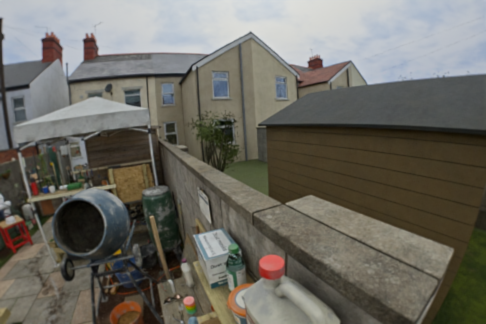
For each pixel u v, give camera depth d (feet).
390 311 0.682
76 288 6.087
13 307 4.367
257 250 1.911
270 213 1.798
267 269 1.062
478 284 4.613
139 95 33.721
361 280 0.879
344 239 1.275
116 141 13.873
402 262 0.945
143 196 7.591
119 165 13.432
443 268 0.789
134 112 8.292
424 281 0.758
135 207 11.488
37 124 6.141
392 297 0.725
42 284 5.836
